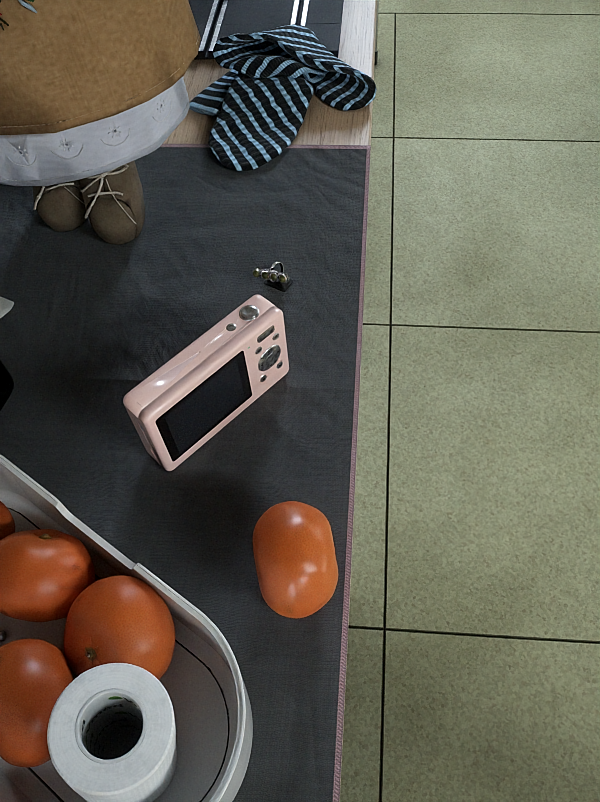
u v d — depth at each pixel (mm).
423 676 1015
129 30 362
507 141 1678
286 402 406
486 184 1596
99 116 385
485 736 966
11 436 402
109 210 464
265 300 373
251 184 514
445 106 1767
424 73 1852
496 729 970
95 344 437
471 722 977
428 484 1185
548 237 1493
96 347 436
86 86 369
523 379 1294
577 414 1247
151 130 422
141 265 473
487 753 954
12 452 396
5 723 268
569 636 1035
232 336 360
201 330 439
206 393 361
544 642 1032
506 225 1519
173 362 353
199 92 584
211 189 513
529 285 1420
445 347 1343
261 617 338
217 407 378
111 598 295
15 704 269
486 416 1254
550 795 921
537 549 1112
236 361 365
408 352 1341
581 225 1509
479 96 1784
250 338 361
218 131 536
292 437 393
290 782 297
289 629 334
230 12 640
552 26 1956
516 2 2037
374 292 1430
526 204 1553
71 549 319
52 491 381
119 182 461
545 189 1578
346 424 396
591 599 1064
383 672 1040
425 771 945
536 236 1496
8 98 366
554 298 1398
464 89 1804
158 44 378
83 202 483
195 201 506
